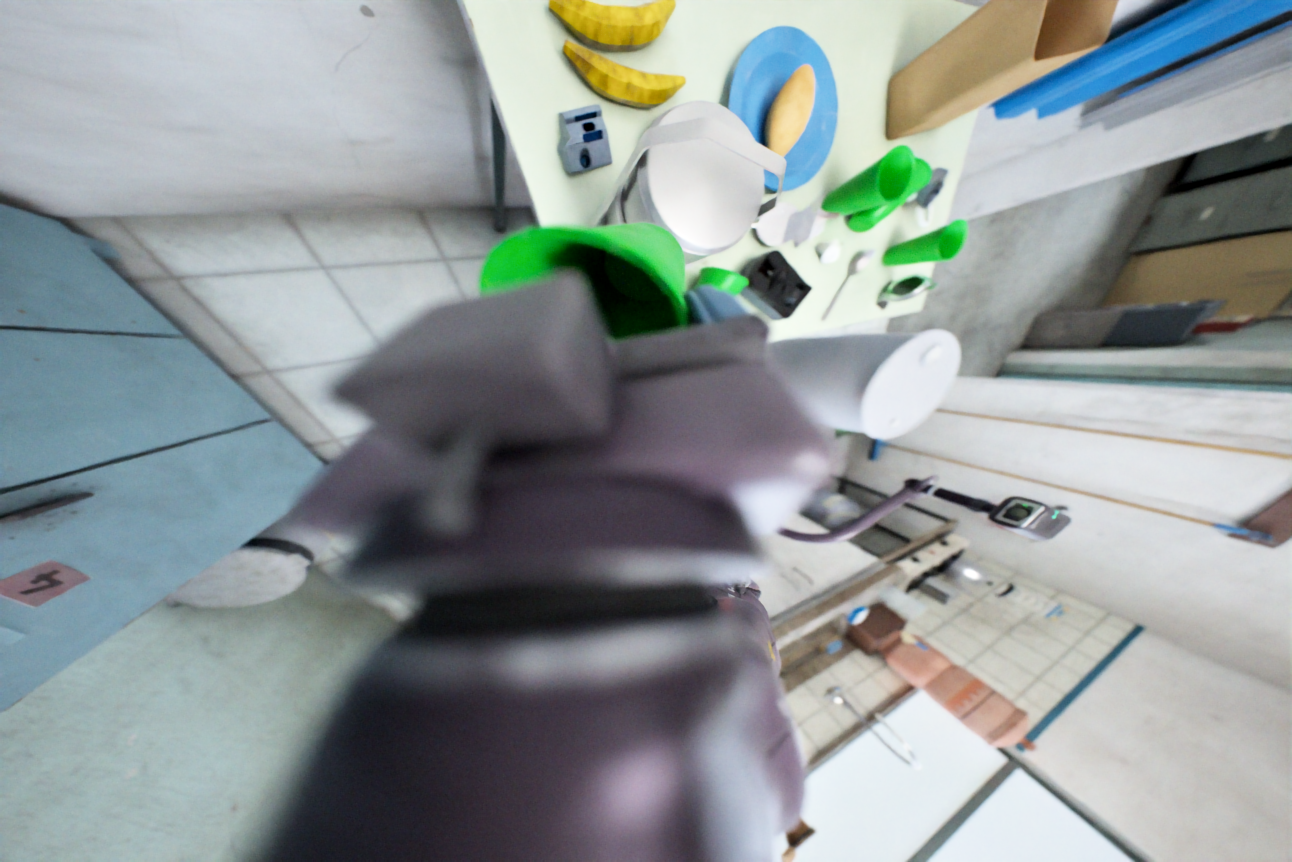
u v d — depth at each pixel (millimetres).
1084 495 1296
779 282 499
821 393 989
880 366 829
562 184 371
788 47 383
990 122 851
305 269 797
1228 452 1003
